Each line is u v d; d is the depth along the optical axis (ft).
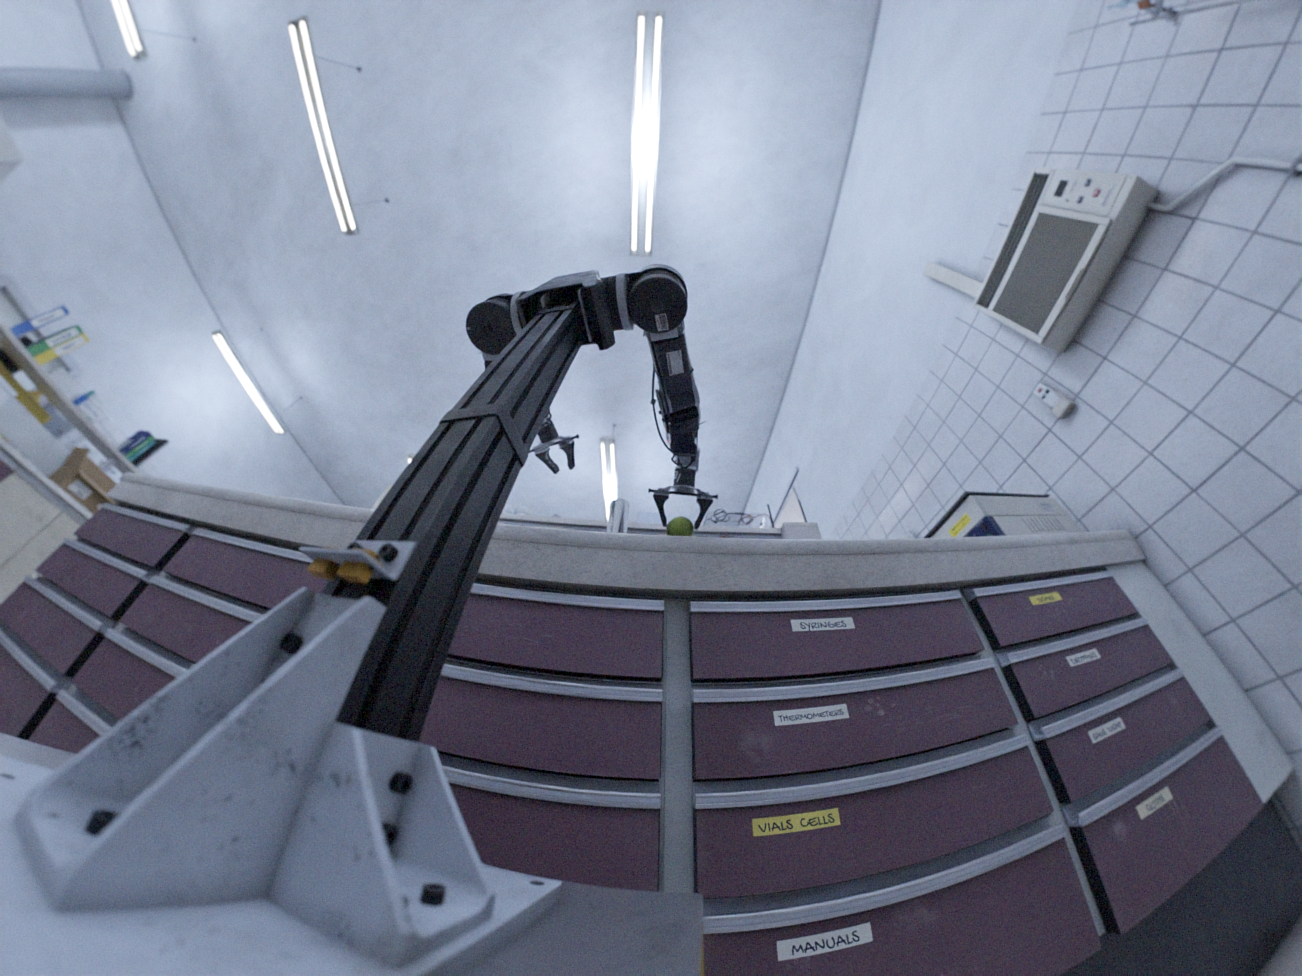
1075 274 2.163
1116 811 0.717
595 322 1.812
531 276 9.311
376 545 0.563
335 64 4.826
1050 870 0.644
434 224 8.060
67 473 2.606
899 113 4.731
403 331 10.327
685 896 0.456
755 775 1.083
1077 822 0.752
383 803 0.341
